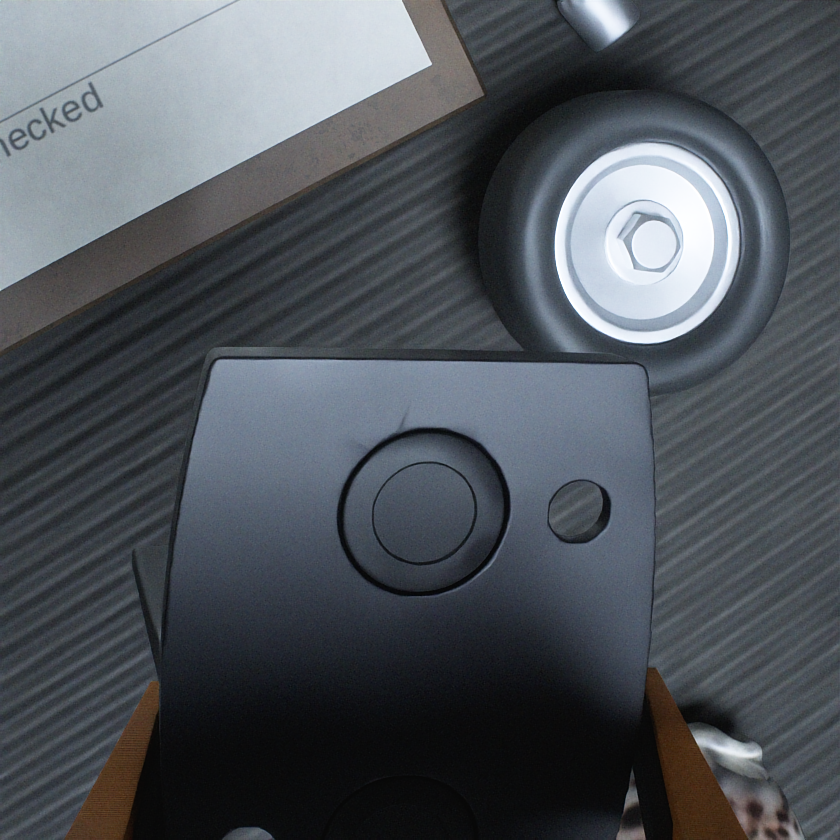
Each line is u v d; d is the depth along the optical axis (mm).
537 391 189
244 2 371
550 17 394
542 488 192
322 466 186
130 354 380
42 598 382
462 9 388
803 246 418
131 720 211
